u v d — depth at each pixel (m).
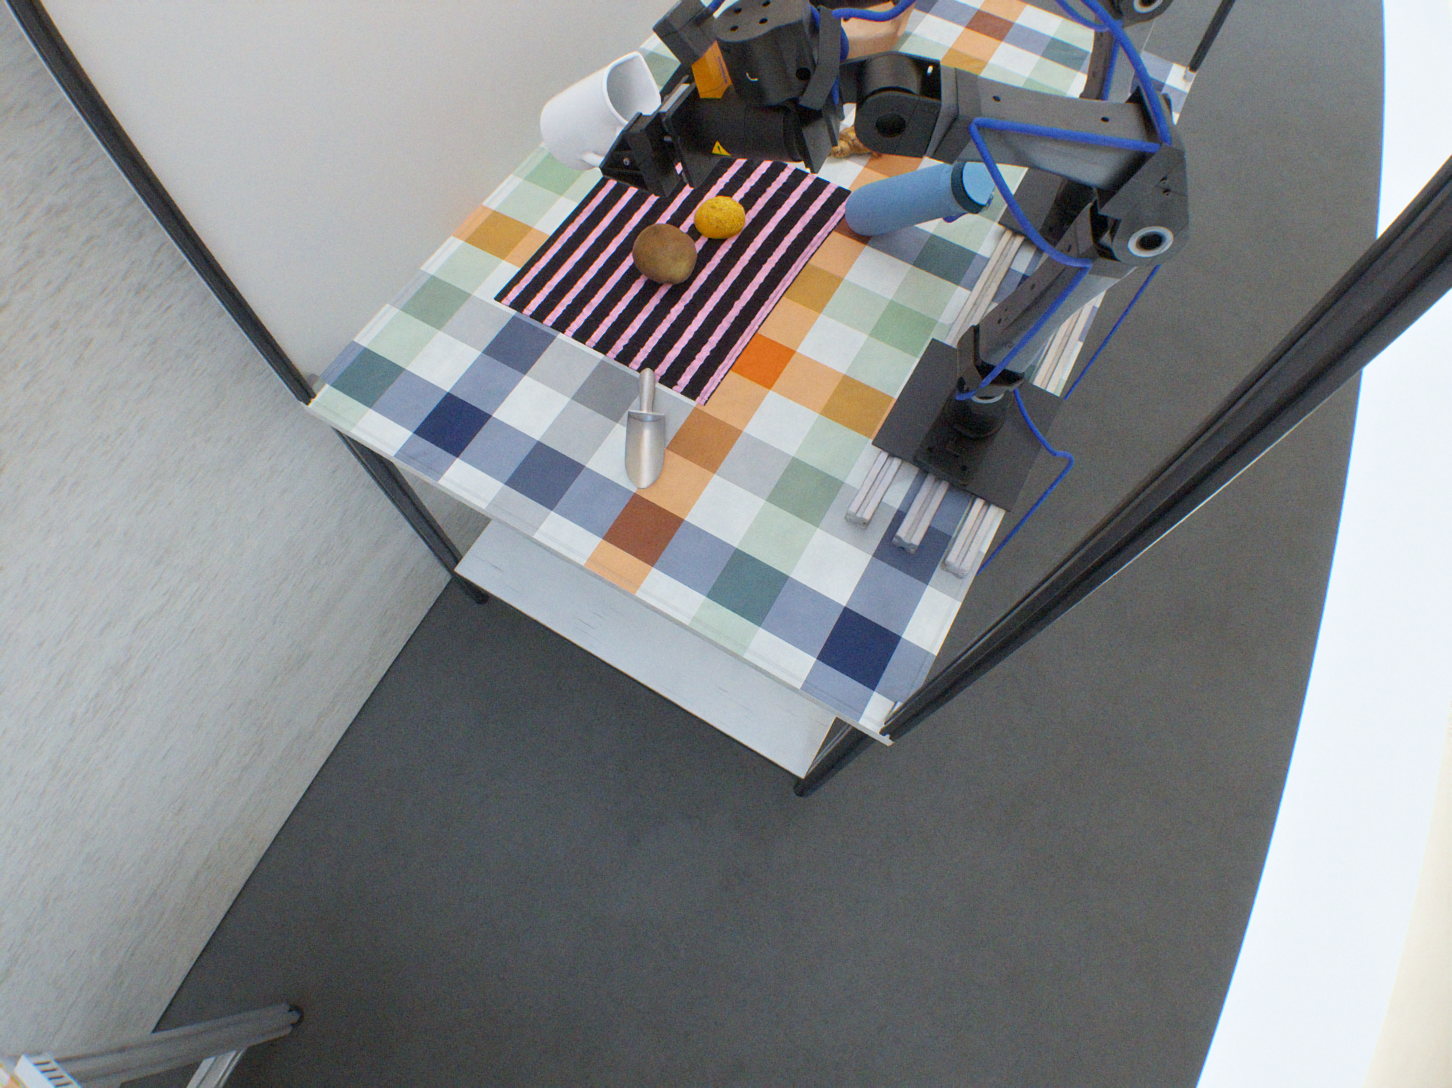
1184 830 1.643
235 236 0.854
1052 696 1.765
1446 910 1.446
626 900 1.589
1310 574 1.888
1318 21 2.884
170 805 1.253
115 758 1.093
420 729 1.724
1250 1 2.908
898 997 1.516
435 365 1.093
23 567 0.835
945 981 1.528
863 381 1.088
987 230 1.204
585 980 1.526
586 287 1.145
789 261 1.168
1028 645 1.813
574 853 1.624
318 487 1.279
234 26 0.724
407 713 1.738
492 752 1.706
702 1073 1.459
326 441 1.248
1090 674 1.786
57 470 0.830
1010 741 1.724
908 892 1.598
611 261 1.166
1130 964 1.535
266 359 0.977
